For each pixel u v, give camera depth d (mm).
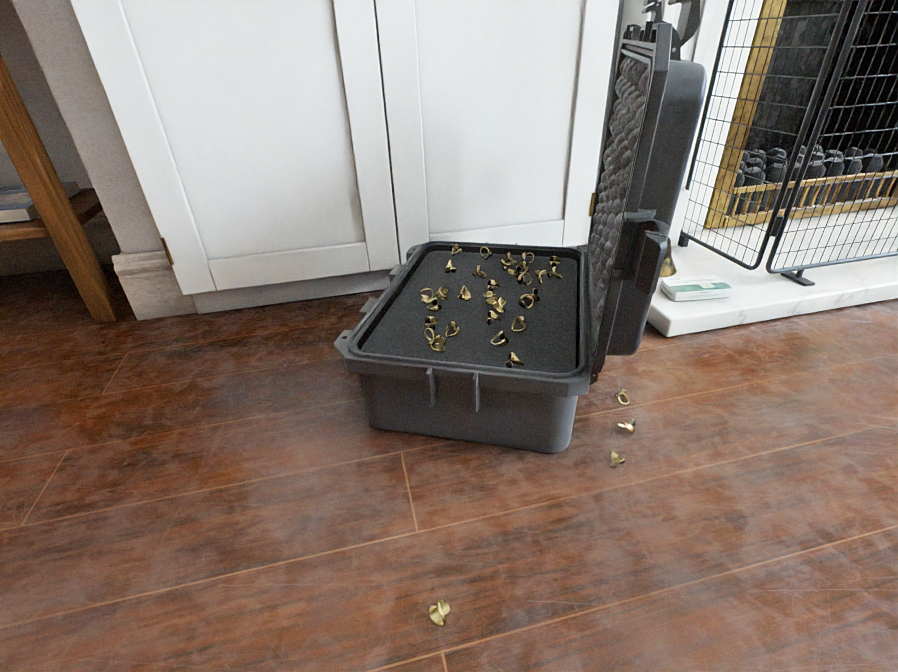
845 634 425
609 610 449
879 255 943
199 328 930
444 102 836
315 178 852
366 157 846
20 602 476
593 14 811
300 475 604
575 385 538
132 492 590
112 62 696
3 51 985
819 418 659
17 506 577
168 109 748
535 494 566
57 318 986
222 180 819
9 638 447
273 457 632
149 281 932
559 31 819
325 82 778
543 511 545
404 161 865
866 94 1276
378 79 787
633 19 863
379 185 877
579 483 578
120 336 915
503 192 948
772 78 1190
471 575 483
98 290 926
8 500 586
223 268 890
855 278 928
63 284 1131
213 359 836
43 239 1168
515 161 921
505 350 612
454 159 892
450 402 608
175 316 976
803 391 708
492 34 798
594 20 816
